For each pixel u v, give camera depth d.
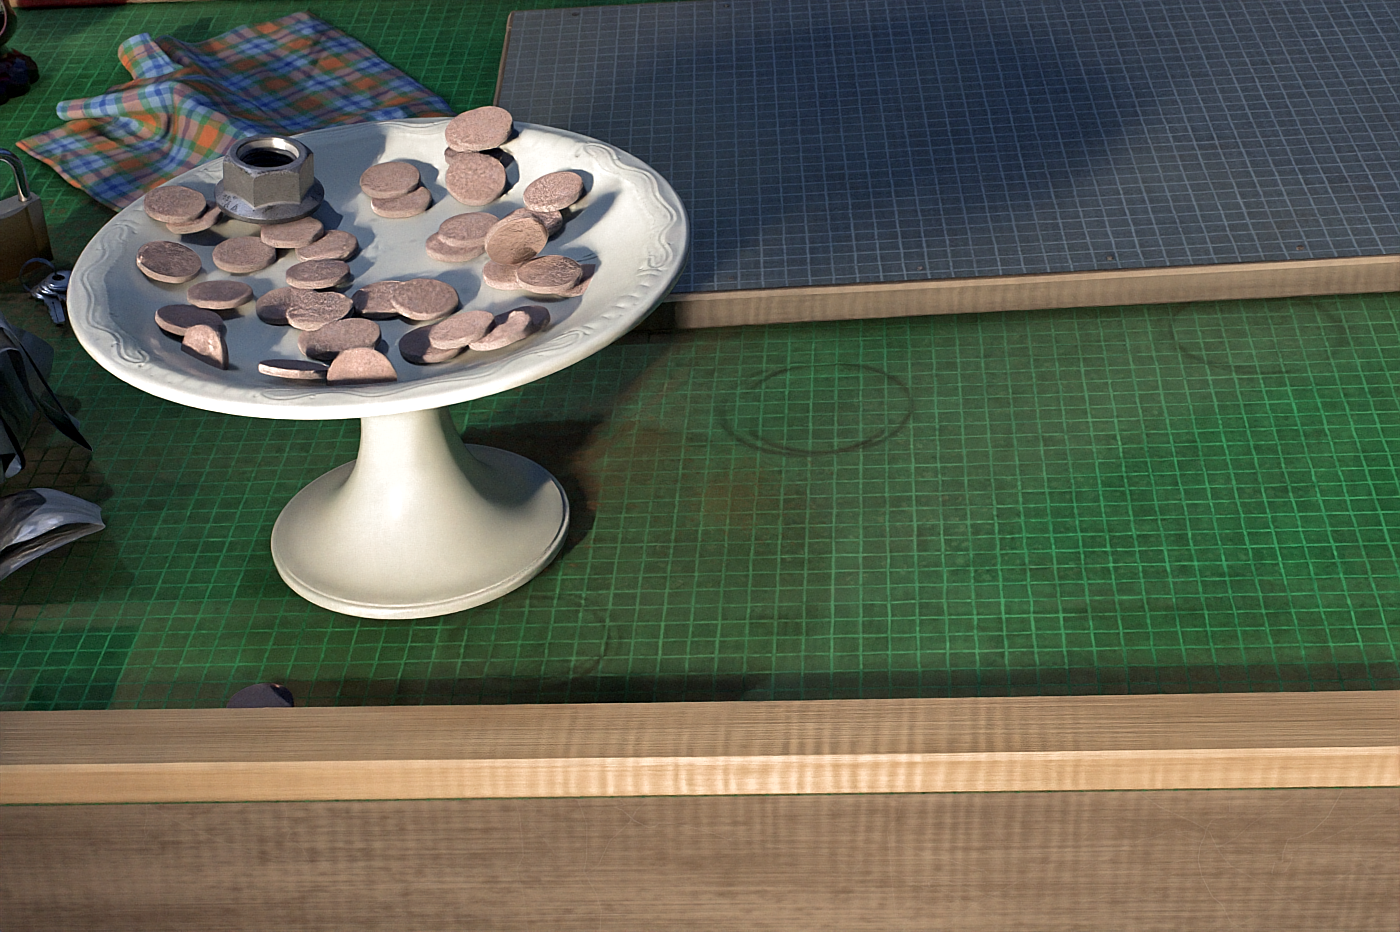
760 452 1.071
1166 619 0.950
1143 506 1.017
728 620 0.968
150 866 0.935
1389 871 0.905
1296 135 1.251
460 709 0.903
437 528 0.994
